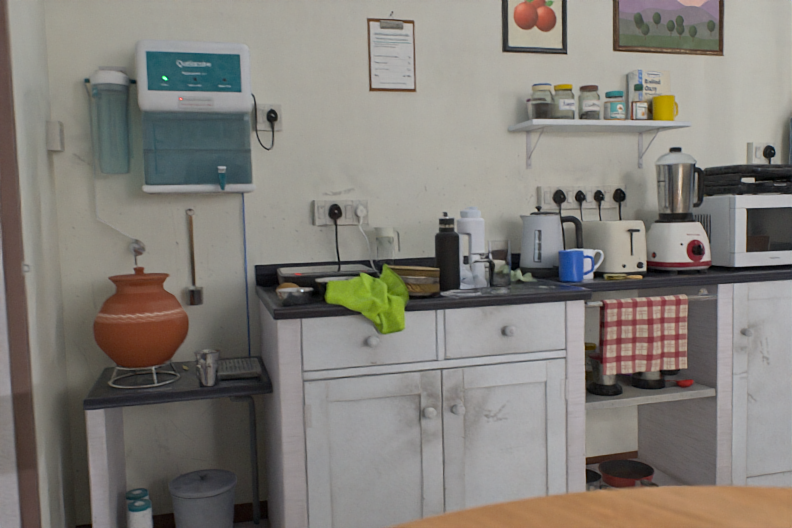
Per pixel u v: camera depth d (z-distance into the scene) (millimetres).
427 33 2457
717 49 2777
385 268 1877
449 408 1909
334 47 2371
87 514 2248
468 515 776
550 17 2572
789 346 2421
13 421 1673
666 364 2200
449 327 1894
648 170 2734
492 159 2553
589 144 2657
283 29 2321
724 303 2323
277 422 1877
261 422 2383
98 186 2197
